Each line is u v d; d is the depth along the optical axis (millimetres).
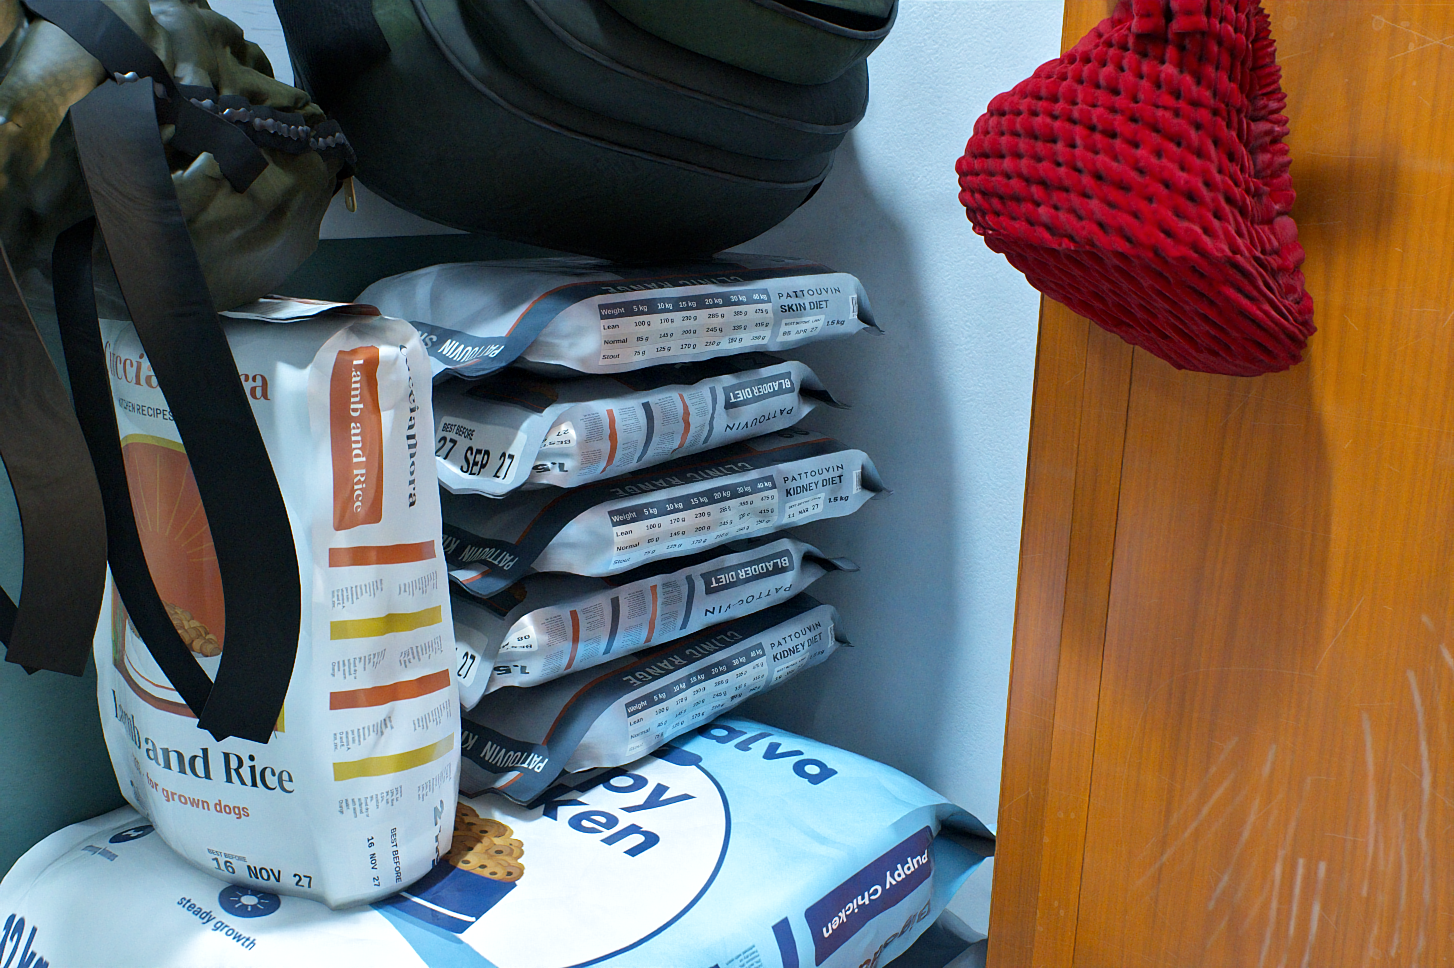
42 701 866
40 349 608
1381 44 710
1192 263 691
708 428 914
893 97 1050
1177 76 700
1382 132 717
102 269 646
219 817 738
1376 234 727
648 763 915
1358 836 785
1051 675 884
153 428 718
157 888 769
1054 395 850
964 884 1124
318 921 728
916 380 1077
